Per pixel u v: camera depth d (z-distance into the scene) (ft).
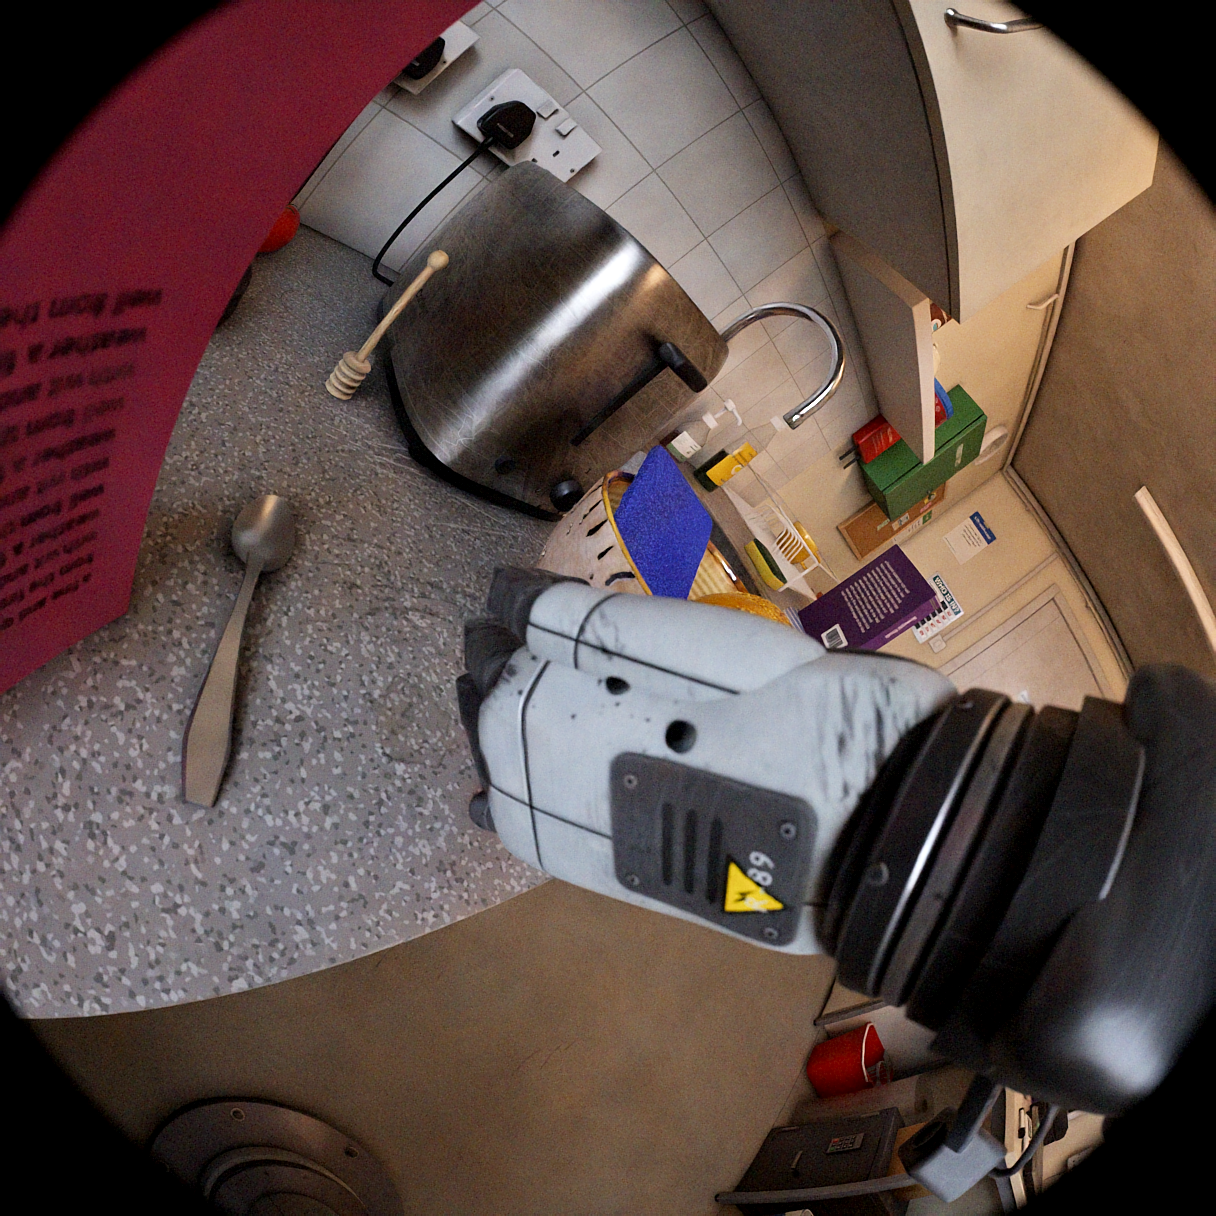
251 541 0.583
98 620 0.343
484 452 0.989
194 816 0.358
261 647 0.528
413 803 0.582
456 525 1.002
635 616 0.335
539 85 1.098
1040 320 3.748
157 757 0.356
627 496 0.948
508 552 1.096
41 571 0.222
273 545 0.609
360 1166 1.398
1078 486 5.801
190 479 0.540
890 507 5.235
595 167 1.494
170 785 0.353
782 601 3.346
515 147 1.185
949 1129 0.187
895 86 0.734
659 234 1.896
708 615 0.324
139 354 0.197
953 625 8.748
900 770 0.218
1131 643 6.177
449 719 0.711
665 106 1.307
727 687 0.295
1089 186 0.936
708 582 1.201
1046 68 0.449
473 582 0.942
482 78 1.004
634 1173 2.488
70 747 0.275
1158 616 4.807
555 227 0.820
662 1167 2.662
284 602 0.589
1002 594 8.176
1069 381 4.404
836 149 1.321
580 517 0.819
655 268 0.804
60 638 0.290
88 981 0.171
